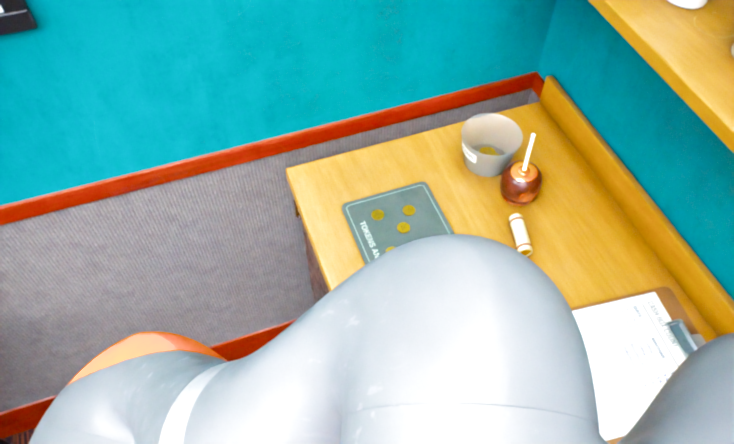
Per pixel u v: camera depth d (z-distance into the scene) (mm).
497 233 1171
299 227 1543
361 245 1150
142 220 1327
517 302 306
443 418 277
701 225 1040
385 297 335
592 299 1089
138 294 1525
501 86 1387
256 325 1846
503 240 1162
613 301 1083
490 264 320
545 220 1190
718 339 360
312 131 1290
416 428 280
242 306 1736
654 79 1049
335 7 1082
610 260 1137
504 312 300
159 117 1133
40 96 1017
